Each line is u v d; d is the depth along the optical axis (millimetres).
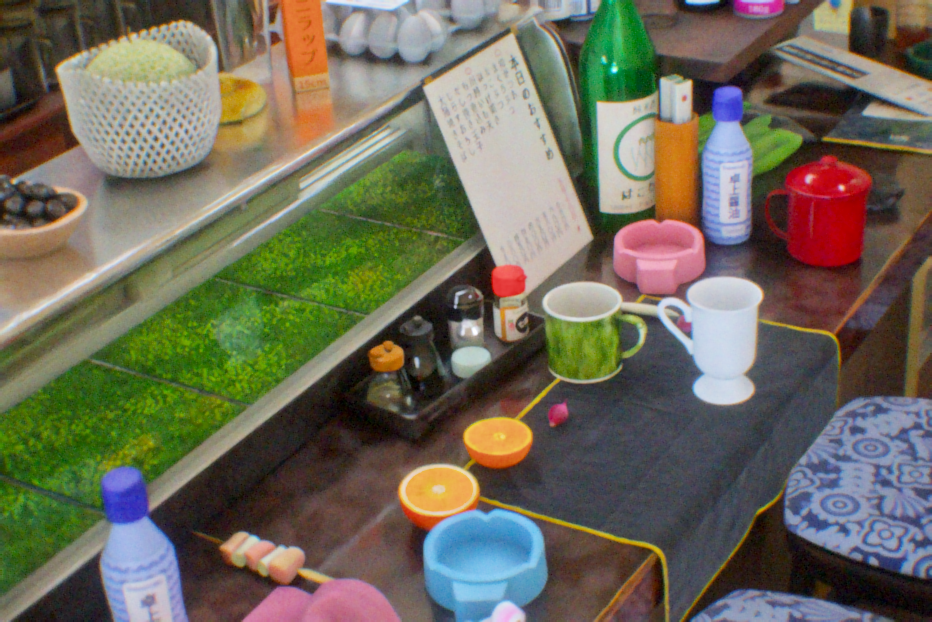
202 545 1653
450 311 1923
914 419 2286
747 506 1767
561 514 1657
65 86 1736
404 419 1791
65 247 1648
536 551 1537
